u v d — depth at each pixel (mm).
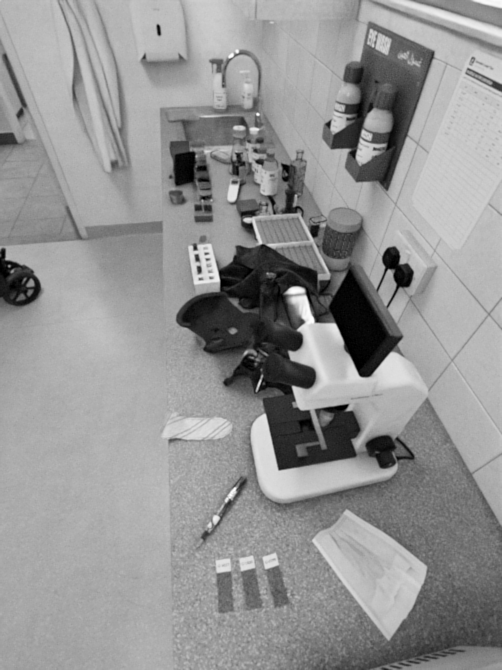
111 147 2174
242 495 710
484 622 588
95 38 1845
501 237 609
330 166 1288
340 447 623
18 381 1919
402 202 880
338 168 1223
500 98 578
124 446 1696
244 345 914
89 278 2484
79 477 1597
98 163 2378
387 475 699
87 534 1450
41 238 2780
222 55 2054
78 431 1740
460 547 659
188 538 658
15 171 3502
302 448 610
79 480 1588
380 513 694
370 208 1039
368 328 403
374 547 647
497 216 612
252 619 583
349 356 470
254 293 1056
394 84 845
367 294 408
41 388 1894
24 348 2067
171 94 2154
